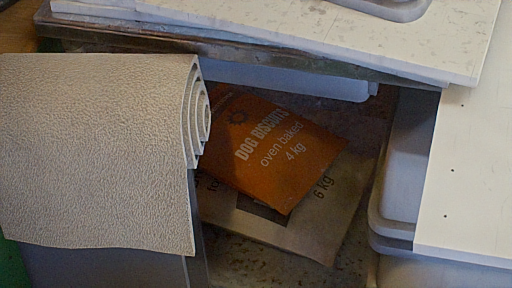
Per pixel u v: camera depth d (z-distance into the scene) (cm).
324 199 196.1
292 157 191.8
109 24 153.5
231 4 140.2
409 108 167.6
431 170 120.3
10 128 139.2
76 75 141.9
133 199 143.7
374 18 136.5
